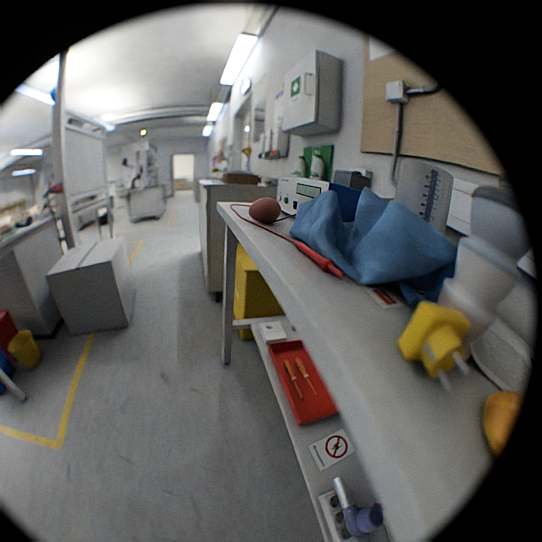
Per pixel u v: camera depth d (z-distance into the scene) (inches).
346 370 4.80
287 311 8.41
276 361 30.19
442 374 3.56
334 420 23.20
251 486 24.45
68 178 47.08
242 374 43.76
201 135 275.39
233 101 88.21
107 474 22.78
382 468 2.84
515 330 5.69
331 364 5.45
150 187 143.73
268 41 29.30
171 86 108.39
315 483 16.39
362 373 4.66
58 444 24.17
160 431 31.74
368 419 3.70
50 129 115.49
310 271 9.48
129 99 118.01
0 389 26.78
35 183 231.89
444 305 4.98
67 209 47.77
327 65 15.39
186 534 16.86
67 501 16.01
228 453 29.42
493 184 5.45
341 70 15.73
